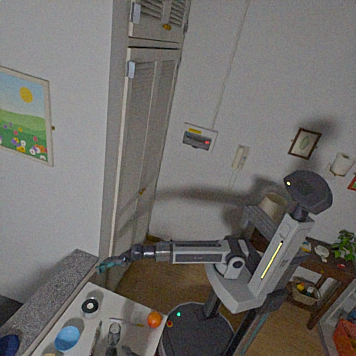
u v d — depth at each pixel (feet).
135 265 8.732
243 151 6.980
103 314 4.687
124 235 6.726
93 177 4.587
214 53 6.356
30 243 6.077
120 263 4.498
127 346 4.281
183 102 7.116
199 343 6.150
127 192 5.792
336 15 5.436
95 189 4.702
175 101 7.172
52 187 5.015
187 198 8.500
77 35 3.537
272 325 7.860
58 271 5.039
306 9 5.507
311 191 3.272
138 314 4.816
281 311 8.353
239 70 6.353
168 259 4.477
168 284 8.349
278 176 7.235
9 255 6.580
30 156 4.741
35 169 4.935
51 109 4.208
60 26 3.556
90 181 4.651
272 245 3.995
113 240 5.947
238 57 6.237
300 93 6.179
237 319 7.788
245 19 5.866
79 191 4.845
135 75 4.360
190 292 8.260
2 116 4.561
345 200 6.976
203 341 6.209
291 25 5.674
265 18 5.752
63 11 3.457
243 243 4.596
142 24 3.980
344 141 6.353
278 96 6.348
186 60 6.621
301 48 5.793
